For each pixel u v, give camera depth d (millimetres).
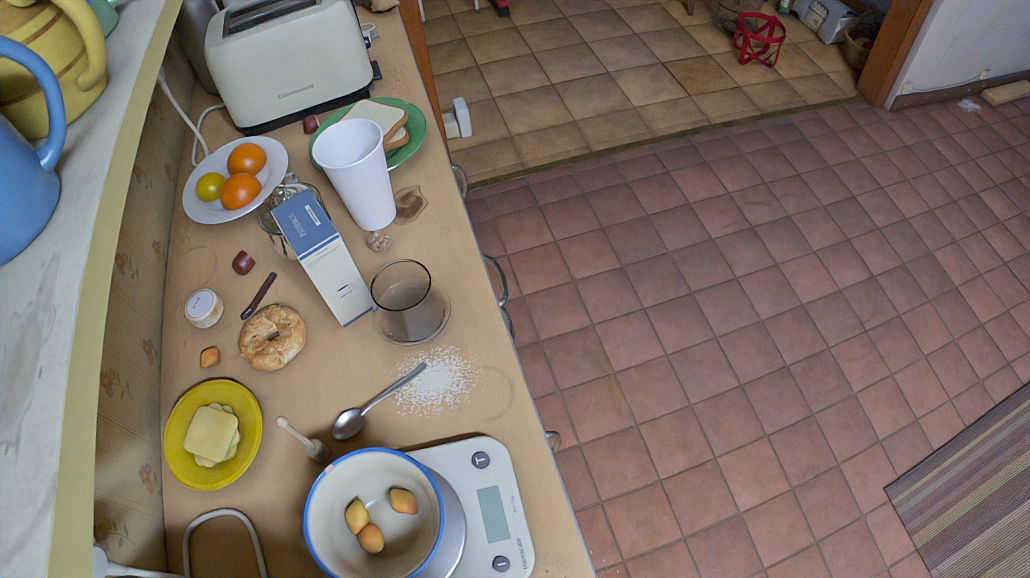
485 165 1996
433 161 808
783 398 1452
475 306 668
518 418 589
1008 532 1154
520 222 1841
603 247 1768
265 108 830
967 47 1884
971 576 1108
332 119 853
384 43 1001
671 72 2261
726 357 1537
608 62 2313
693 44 2380
